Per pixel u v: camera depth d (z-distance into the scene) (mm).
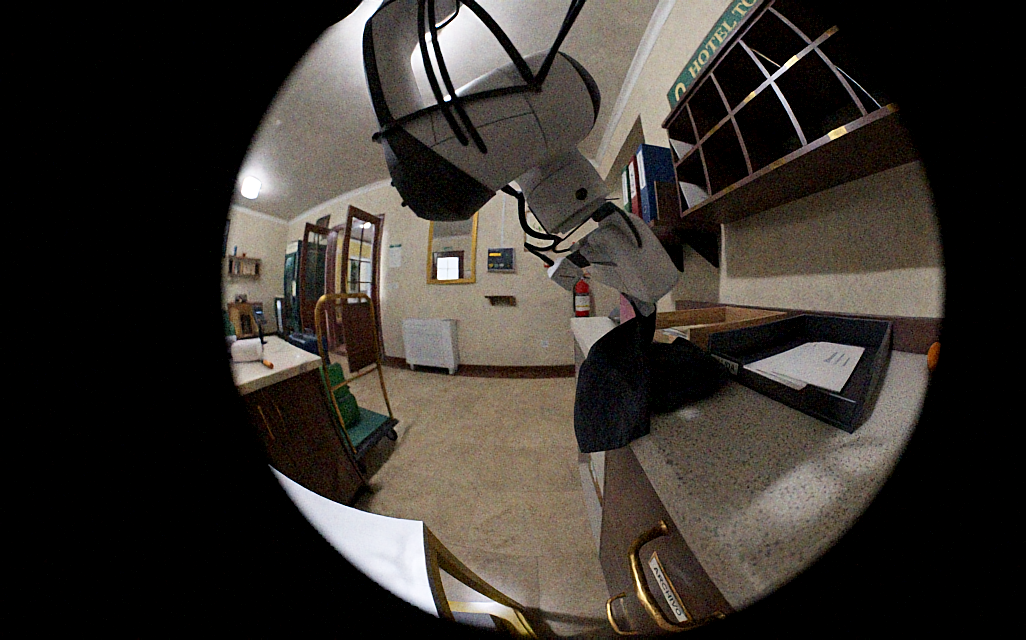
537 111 115
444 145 102
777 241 456
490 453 1037
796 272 396
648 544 120
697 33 452
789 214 399
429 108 87
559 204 210
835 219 256
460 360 2431
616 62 1083
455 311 2438
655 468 128
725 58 267
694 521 65
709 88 396
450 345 2229
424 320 2191
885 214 108
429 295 2388
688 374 208
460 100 92
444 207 125
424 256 2383
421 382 1867
